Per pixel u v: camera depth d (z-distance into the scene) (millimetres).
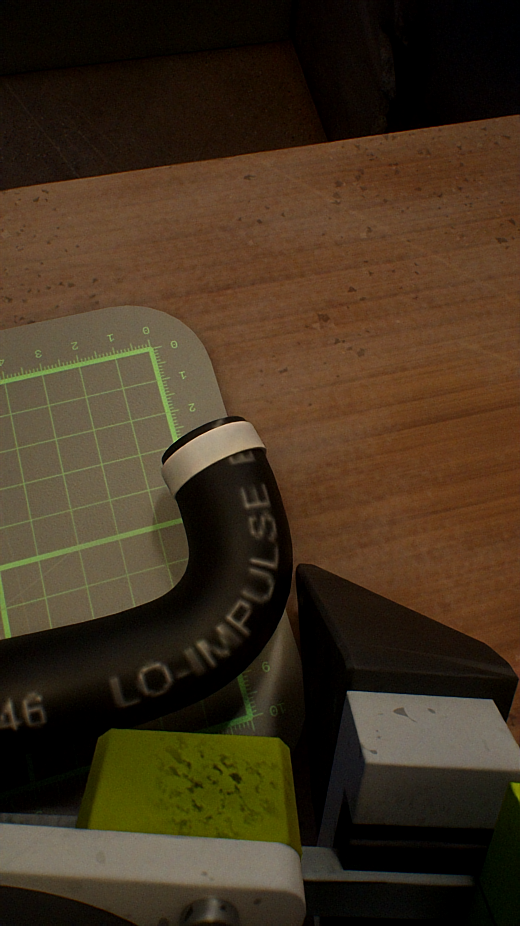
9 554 161
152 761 74
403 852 90
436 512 176
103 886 60
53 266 194
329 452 180
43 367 179
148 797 69
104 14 1172
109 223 200
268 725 152
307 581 142
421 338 193
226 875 61
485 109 722
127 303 191
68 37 1194
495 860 86
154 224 201
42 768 146
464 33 729
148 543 164
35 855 60
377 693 98
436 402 187
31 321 187
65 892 60
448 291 200
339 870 90
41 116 1207
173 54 1279
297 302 195
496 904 85
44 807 144
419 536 173
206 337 189
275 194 207
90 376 179
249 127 1230
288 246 201
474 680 98
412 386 188
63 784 145
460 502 177
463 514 176
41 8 1136
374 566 170
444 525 175
